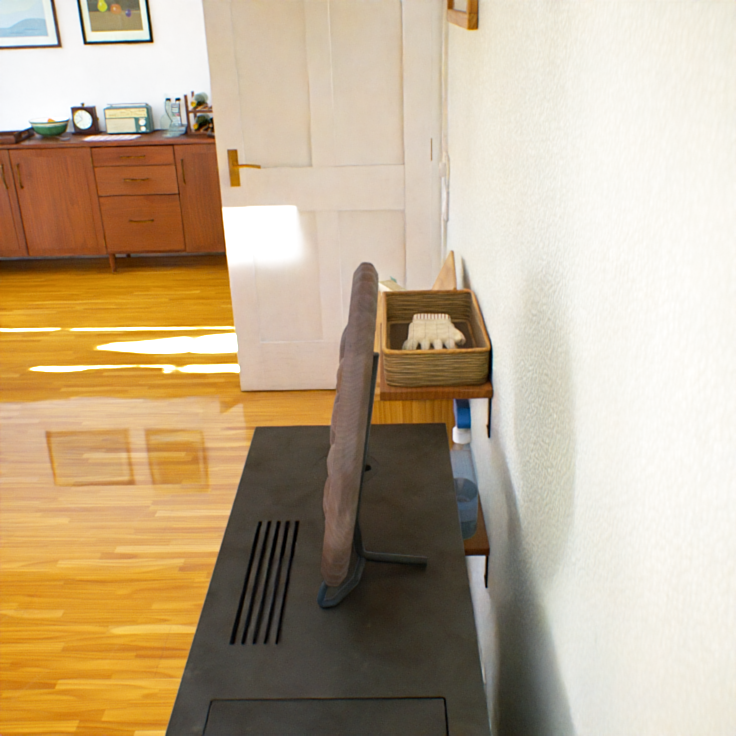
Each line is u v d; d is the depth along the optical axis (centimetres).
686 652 52.4
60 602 247.9
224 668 92.3
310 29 314.6
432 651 93.7
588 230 75.6
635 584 63.2
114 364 409.8
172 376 394.6
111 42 524.9
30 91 539.9
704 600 49.1
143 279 534.0
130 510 291.6
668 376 54.7
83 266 564.5
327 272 353.0
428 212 341.8
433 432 140.3
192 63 531.2
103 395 377.8
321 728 84.3
